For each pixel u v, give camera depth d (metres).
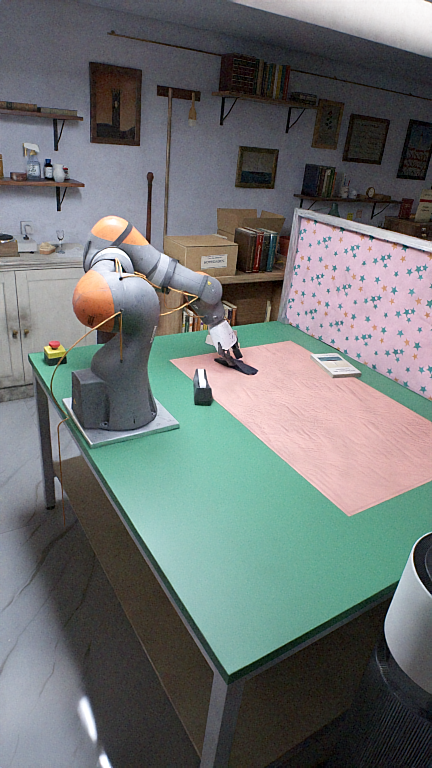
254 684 1.374
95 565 1.989
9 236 2.874
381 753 0.970
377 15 2.843
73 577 1.925
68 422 1.529
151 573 1.692
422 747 0.901
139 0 2.533
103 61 2.891
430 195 4.382
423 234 4.487
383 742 0.958
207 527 1.165
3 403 3.036
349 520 1.232
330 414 1.711
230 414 1.649
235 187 3.724
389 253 1.935
